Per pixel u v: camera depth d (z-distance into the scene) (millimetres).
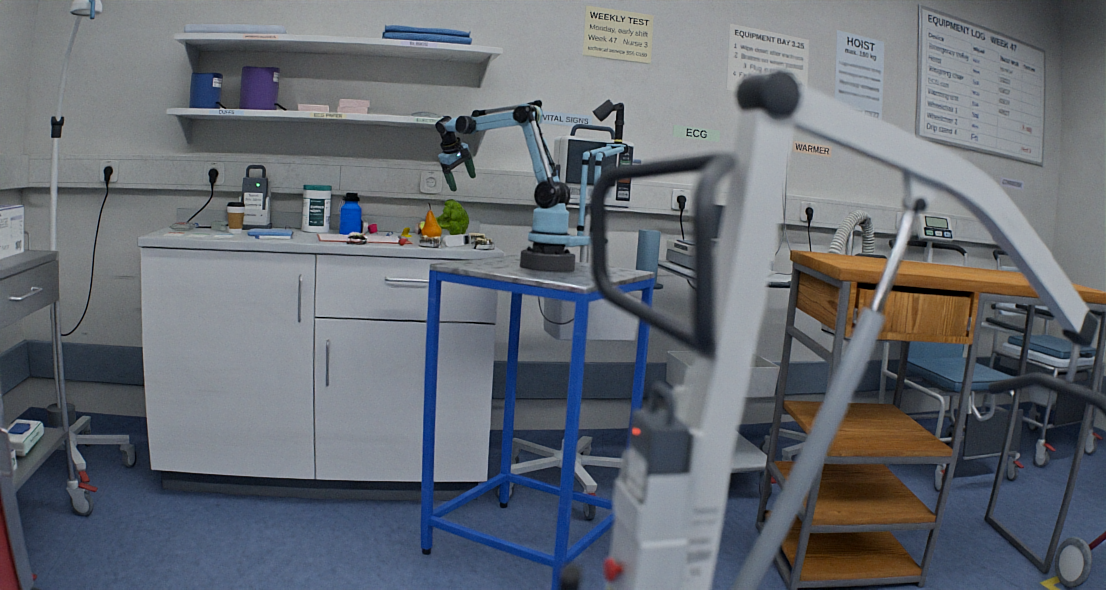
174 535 2098
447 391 2525
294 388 2403
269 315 2351
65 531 1954
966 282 1942
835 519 2050
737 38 3168
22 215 1871
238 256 2300
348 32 2799
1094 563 2073
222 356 2331
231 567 1980
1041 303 1939
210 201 2769
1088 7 3409
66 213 2622
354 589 1976
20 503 2045
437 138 2944
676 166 1103
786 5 3204
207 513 2290
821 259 2157
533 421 3207
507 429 2588
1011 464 2943
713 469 1089
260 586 1908
